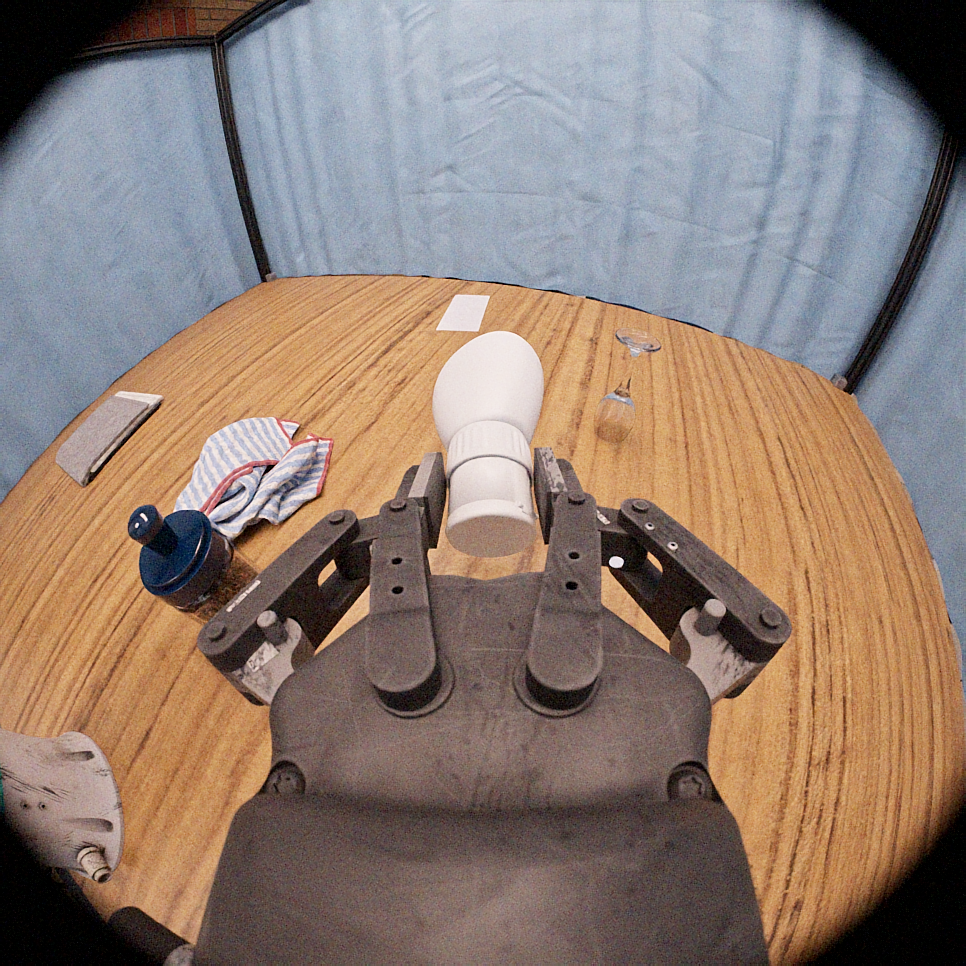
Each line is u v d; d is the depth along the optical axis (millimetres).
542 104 435
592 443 407
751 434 424
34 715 135
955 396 231
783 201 385
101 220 393
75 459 383
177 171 515
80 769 110
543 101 430
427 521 115
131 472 388
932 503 273
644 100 368
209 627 60
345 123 547
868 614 230
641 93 358
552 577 68
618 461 388
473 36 344
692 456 393
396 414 446
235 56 373
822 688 196
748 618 56
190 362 610
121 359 615
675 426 430
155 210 518
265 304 801
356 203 723
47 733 130
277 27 318
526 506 125
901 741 127
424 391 478
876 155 199
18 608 210
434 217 702
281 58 399
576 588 66
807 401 496
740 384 513
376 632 55
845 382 526
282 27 321
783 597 264
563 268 712
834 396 522
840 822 105
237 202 747
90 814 87
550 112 447
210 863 115
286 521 336
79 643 212
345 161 632
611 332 611
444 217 703
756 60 204
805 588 266
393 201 702
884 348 425
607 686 51
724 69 251
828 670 205
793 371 572
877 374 442
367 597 285
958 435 227
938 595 214
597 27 275
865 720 160
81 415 525
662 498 352
